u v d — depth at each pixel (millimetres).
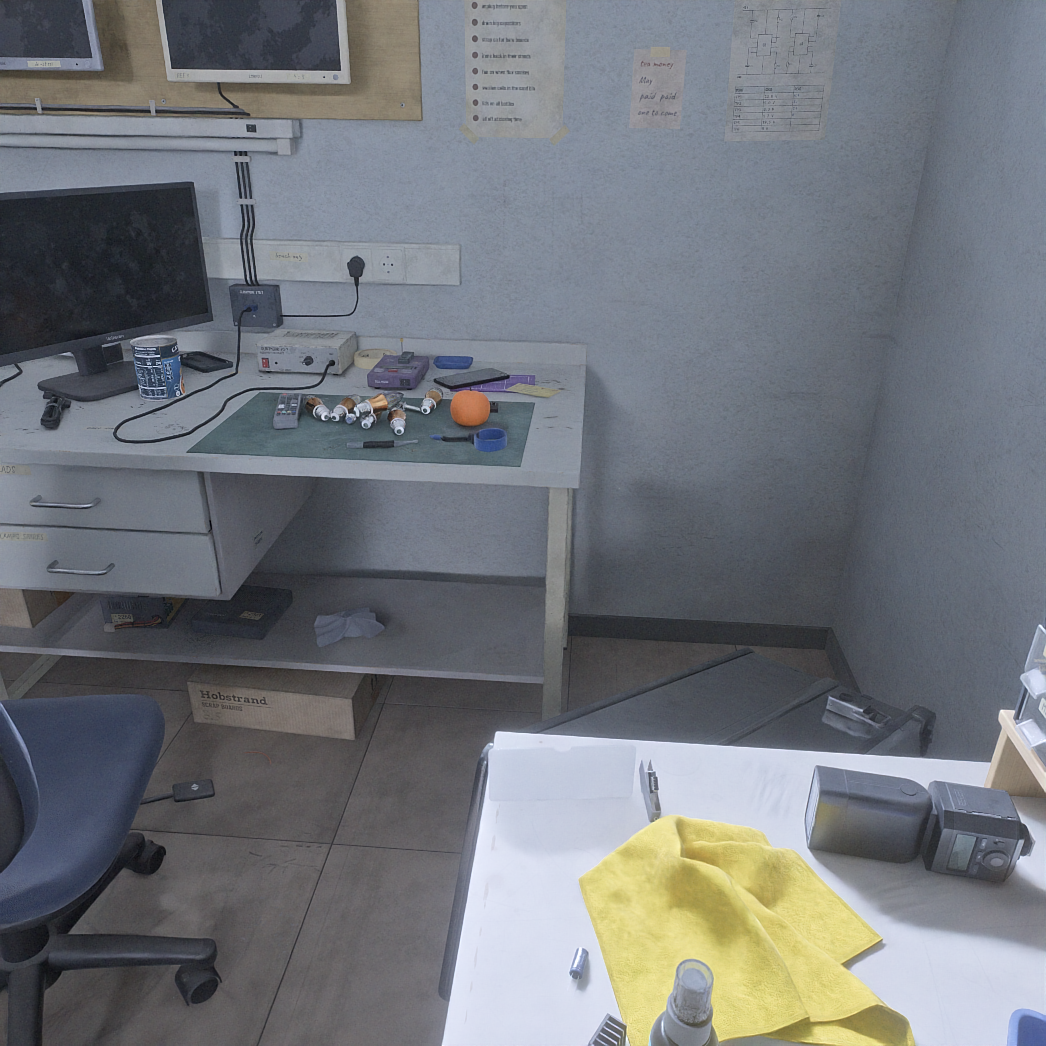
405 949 1491
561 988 615
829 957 628
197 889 1600
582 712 1244
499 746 849
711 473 2167
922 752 1481
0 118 1868
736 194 1882
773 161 1848
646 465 2171
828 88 1778
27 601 2000
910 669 1771
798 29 1737
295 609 2122
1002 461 1423
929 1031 590
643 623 2358
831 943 648
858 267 1927
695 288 1975
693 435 2127
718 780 810
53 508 1560
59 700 1386
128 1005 1391
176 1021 1368
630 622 2360
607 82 1808
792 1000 596
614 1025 559
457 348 2041
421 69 1825
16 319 1603
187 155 1937
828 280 1944
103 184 1979
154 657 1942
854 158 1833
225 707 1999
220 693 1983
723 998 596
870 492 2070
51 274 1638
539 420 1662
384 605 2145
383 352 2044
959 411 1596
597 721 1231
